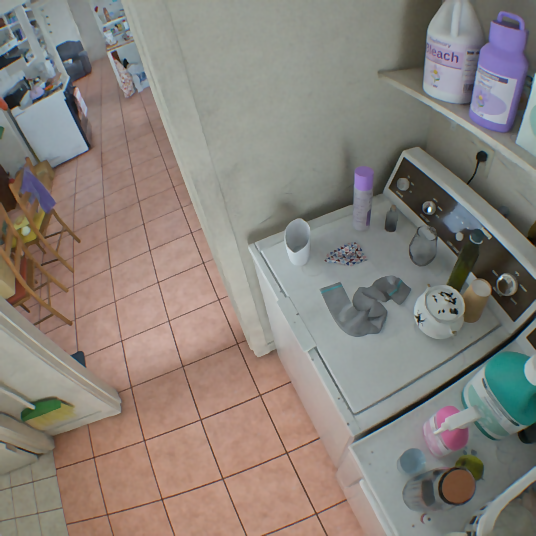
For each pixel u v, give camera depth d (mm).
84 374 1540
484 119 637
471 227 904
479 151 958
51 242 2851
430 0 746
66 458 1649
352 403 793
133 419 1767
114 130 4089
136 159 3445
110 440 1702
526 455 619
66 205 3178
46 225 2294
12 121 3101
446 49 628
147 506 1463
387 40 826
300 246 1109
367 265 1030
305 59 807
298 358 1126
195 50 694
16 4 2147
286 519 1363
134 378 1923
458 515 583
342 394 828
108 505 1473
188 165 911
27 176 1993
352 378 831
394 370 823
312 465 1507
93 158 3698
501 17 480
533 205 836
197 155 899
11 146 3217
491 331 847
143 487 1527
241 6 644
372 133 1083
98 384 1649
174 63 686
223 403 1767
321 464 1503
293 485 1461
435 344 843
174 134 841
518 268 778
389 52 860
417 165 1053
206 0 607
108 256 2586
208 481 1522
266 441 1614
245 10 655
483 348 812
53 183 3550
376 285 977
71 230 2654
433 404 756
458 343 831
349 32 778
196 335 2043
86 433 1738
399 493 647
